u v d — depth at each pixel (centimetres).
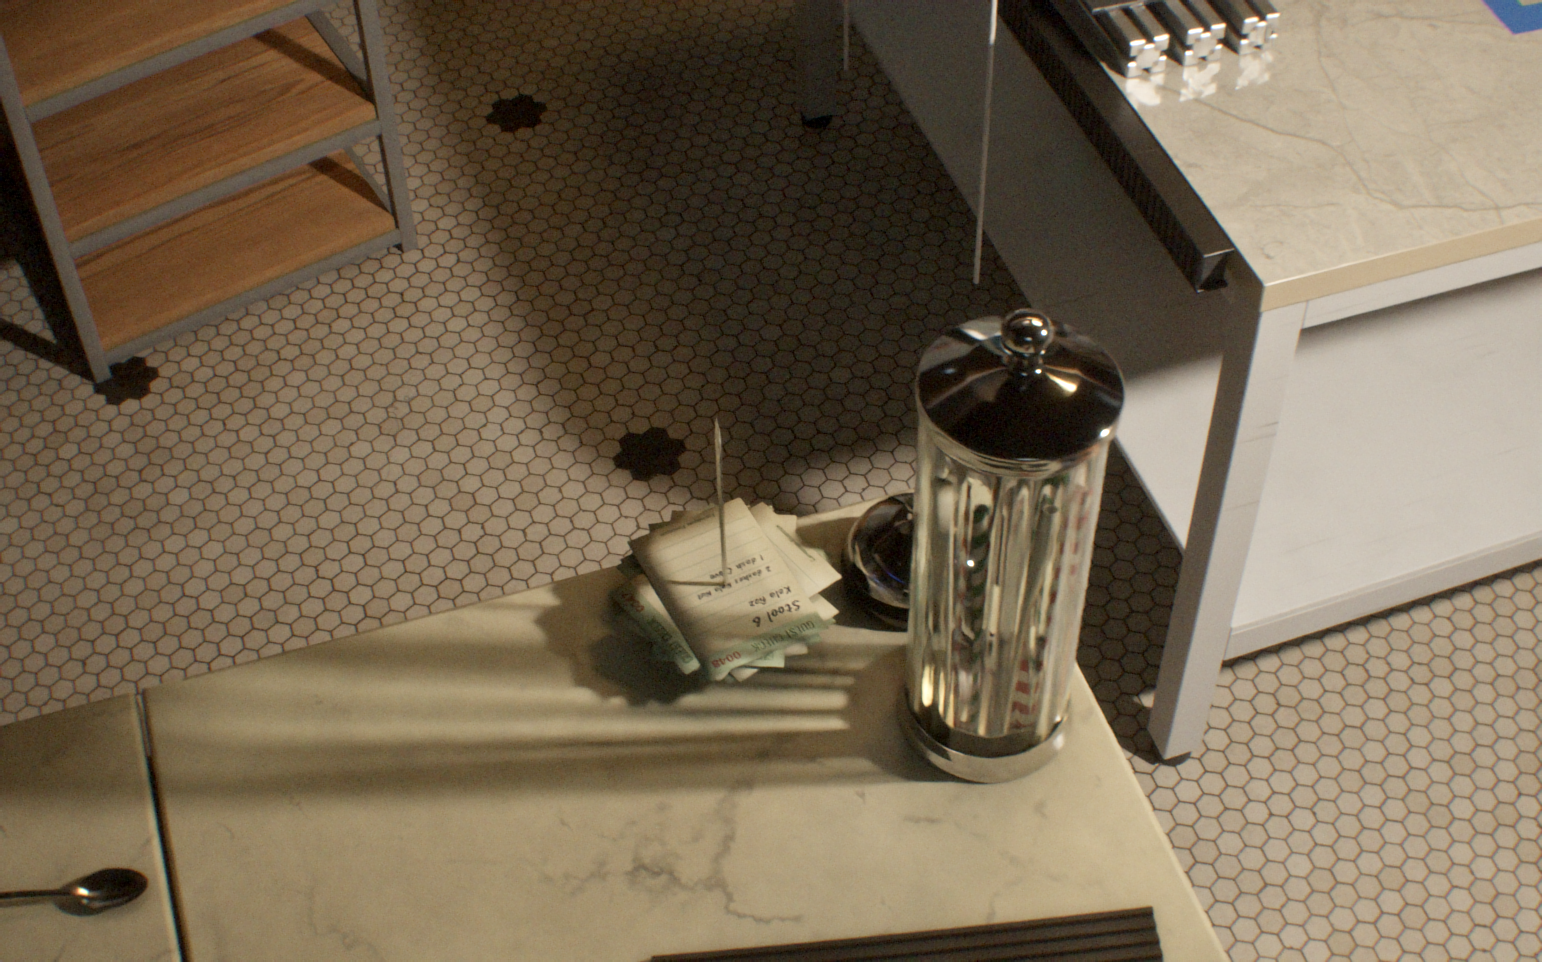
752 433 257.3
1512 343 232.1
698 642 113.6
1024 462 91.9
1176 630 208.9
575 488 252.1
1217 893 213.0
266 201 279.3
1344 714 227.4
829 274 275.9
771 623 114.4
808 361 265.3
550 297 274.3
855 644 116.7
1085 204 248.8
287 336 270.9
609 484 252.4
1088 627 236.4
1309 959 207.4
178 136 259.2
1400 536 213.6
